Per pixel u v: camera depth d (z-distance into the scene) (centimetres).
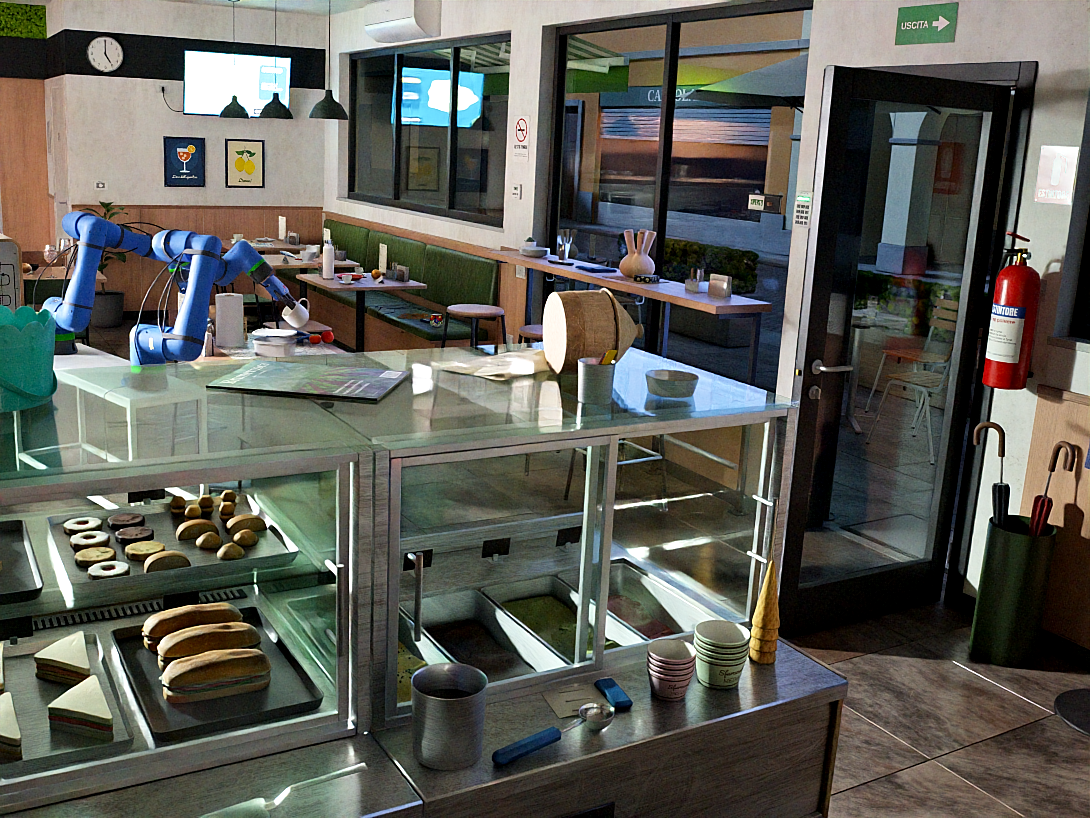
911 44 431.0
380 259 786.8
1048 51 379.5
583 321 186.1
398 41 862.6
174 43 948.4
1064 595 389.5
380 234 919.9
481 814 148.3
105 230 479.5
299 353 492.1
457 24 776.5
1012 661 382.9
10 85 1038.3
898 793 303.9
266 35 986.6
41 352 153.7
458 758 146.3
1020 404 400.9
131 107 943.0
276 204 1026.3
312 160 1034.0
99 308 929.8
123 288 973.2
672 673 165.8
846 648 393.9
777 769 177.2
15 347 149.5
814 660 184.3
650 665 167.5
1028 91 386.5
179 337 426.4
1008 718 348.1
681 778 166.4
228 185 998.1
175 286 995.8
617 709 164.9
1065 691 364.3
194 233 440.6
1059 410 386.2
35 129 1058.1
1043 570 376.2
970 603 425.5
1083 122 370.3
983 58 403.1
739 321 987.3
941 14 417.2
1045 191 384.9
